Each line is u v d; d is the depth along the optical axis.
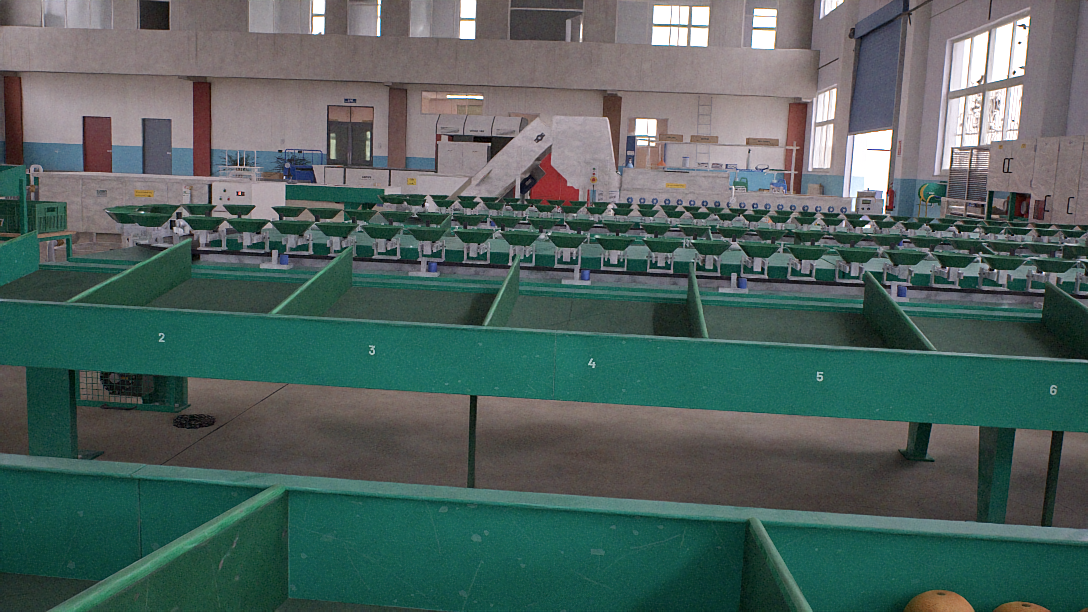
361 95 30.302
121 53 29.230
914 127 17.405
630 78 28.001
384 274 3.492
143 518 1.125
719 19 29.024
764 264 3.417
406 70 28.541
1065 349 2.949
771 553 0.901
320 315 3.049
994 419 2.463
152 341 2.636
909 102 17.352
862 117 21.387
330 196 12.892
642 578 1.080
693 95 29.404
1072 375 2.430
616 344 2.523
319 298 3.030
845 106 23.213
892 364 2.466
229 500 1.112
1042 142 9.367
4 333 2.672
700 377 2.515
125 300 2.986
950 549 1.045
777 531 1.059
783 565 0.861
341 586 1.114
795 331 3.046
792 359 2.487
